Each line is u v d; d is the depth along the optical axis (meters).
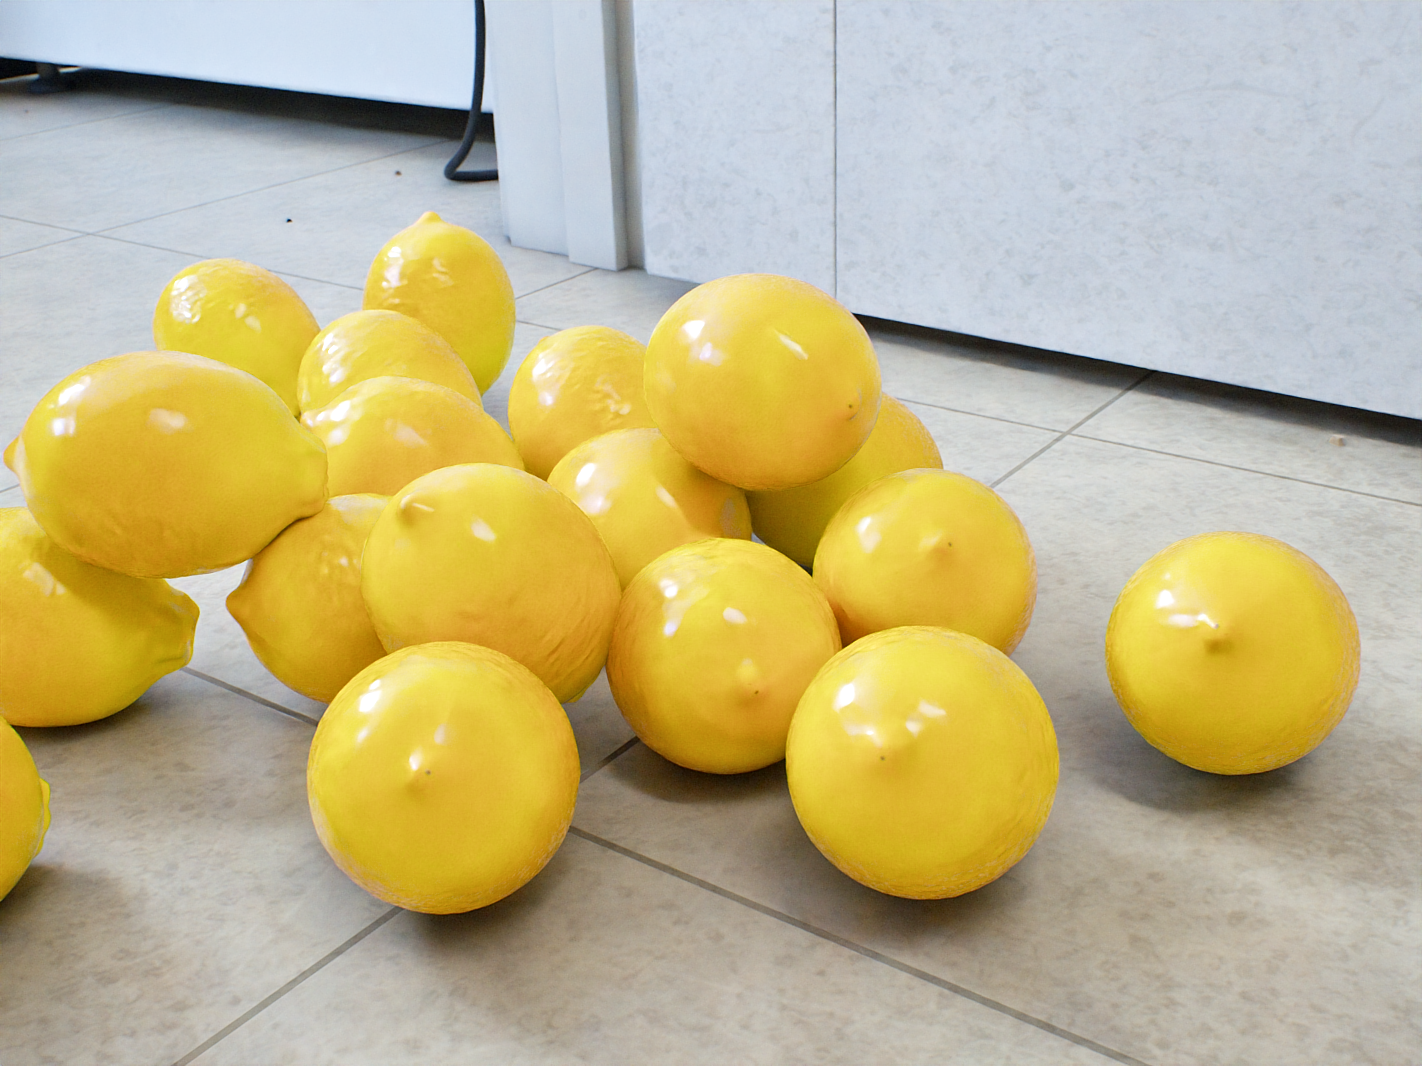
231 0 1.189
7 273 0.902
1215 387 0.681
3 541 0.441
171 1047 0.346
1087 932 0.370
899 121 0.699
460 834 0.346
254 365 0.643
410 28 1.097
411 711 0.349
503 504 0.398
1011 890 0.385
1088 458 0.617
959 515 0.424
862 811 0.345
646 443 0.487
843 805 0.347
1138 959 0.361
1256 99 0.604
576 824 0.414
